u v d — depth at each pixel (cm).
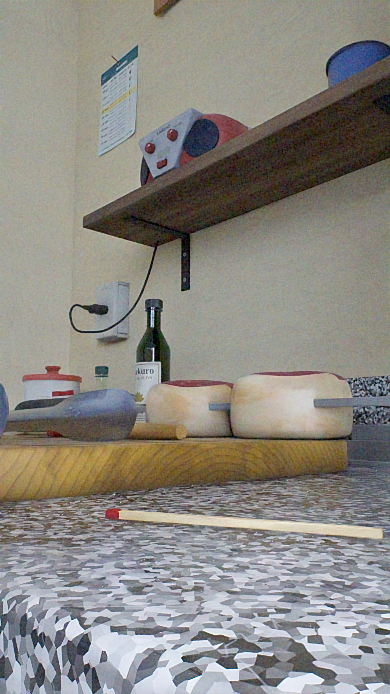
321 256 83.0
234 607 10.4
